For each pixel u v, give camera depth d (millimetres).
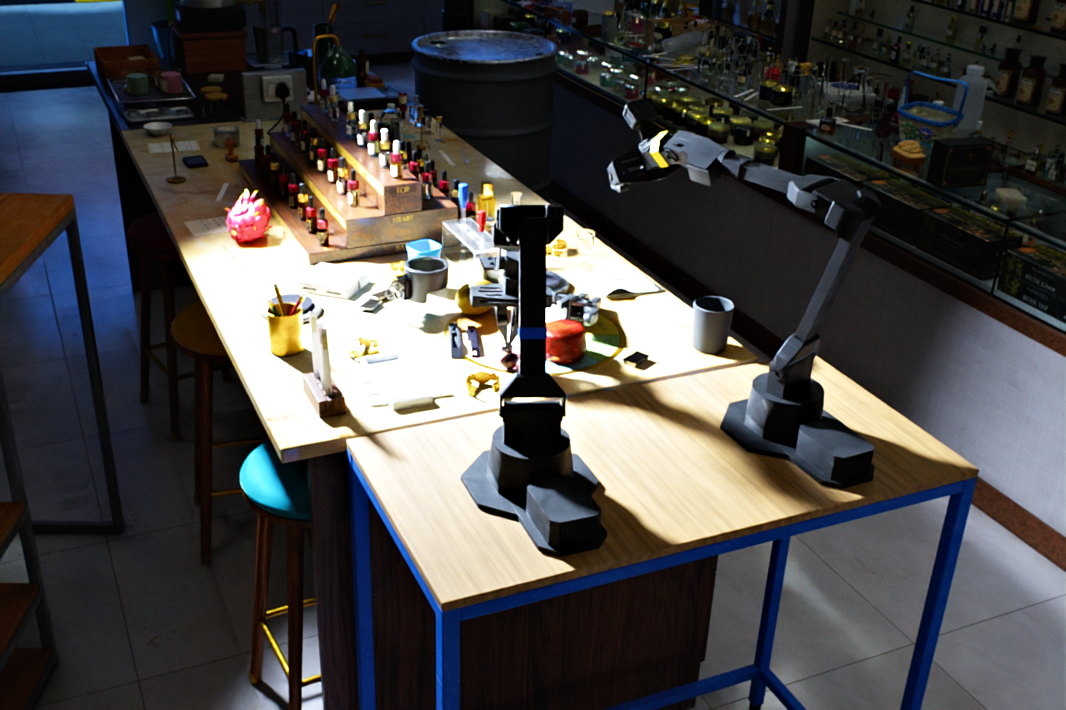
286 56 4480
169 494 3439
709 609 2619
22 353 4208
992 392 3394
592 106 5364
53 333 4361
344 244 2683
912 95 5414
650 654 2582
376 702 2302
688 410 2094
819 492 1868
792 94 4257
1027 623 3043
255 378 2157
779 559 2516
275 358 2232
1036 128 4918
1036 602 3123
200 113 3741
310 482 2017
